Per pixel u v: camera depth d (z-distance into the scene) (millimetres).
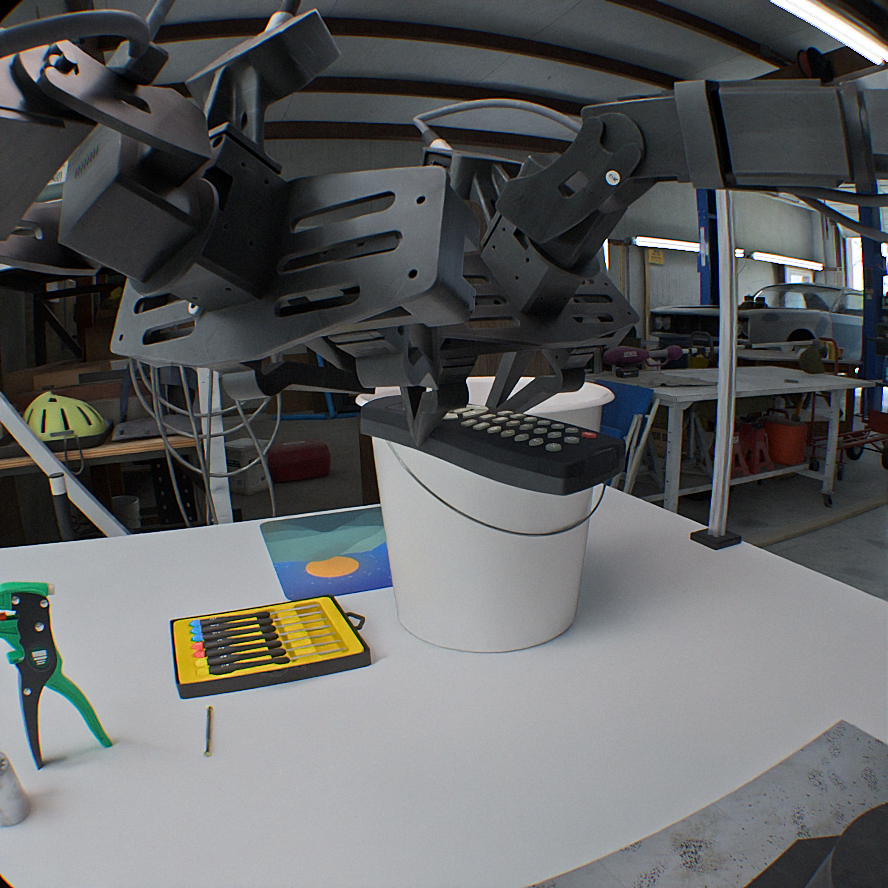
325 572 861
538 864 353
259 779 443
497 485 590
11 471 1326
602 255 8437
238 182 177
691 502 3679
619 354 3367
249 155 180
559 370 358
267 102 185
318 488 4236
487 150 7981
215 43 4359
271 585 823
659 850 342
